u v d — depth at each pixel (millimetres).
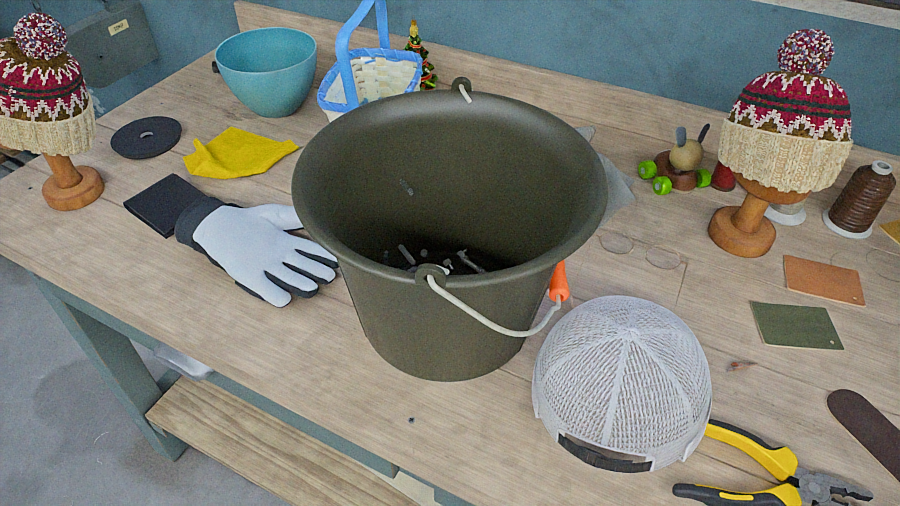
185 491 1453
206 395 1380
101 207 926
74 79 810
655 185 932
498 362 683
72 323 1110
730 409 661
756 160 705
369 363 712
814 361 706
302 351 725
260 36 1120
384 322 618
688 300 779
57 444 1543
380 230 773
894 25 790
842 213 856
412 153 739
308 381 694
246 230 822
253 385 719
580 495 594
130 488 1458
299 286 766
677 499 589
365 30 1210
